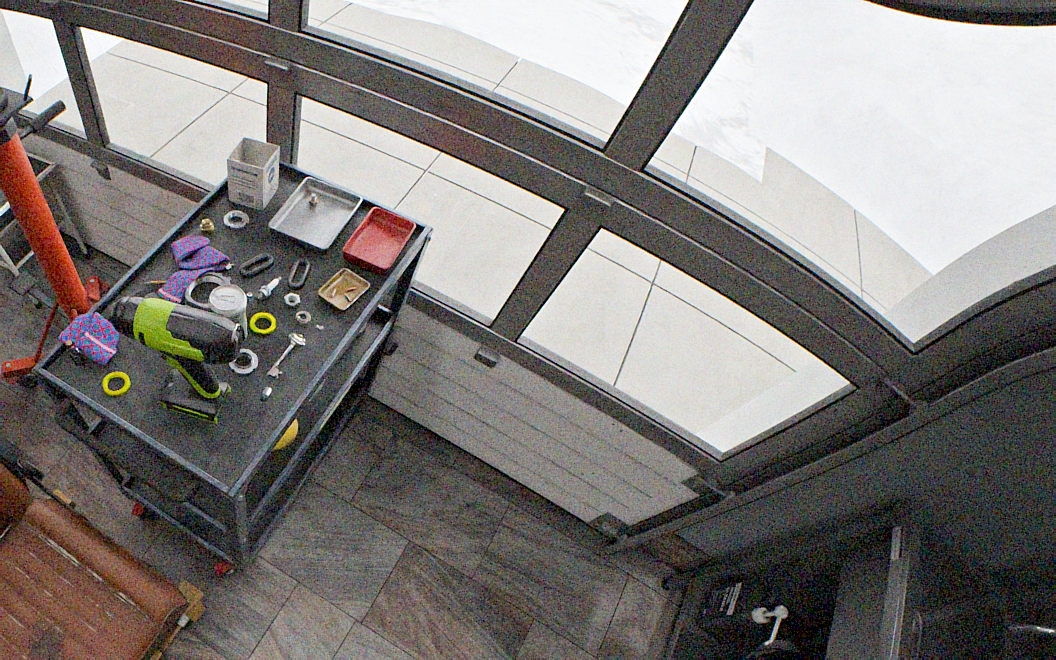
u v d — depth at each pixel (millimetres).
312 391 930
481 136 900
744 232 738
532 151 865
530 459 1612
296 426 1253
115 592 1167
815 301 732
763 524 1253
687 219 786
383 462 1810
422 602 1635
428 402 1697
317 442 1652
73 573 1192
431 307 1346
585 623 1601
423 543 1704
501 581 1655
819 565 1213
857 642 853
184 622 1335
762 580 1414
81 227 2069
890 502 923
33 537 1242
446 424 1736
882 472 894
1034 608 723
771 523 1231
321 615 1625
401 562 1682
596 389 1227
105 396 939
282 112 1104
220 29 1002
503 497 1761
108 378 944
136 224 1826
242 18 954
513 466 1697
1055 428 562
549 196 916
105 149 1564
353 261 1036
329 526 1729
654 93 664
